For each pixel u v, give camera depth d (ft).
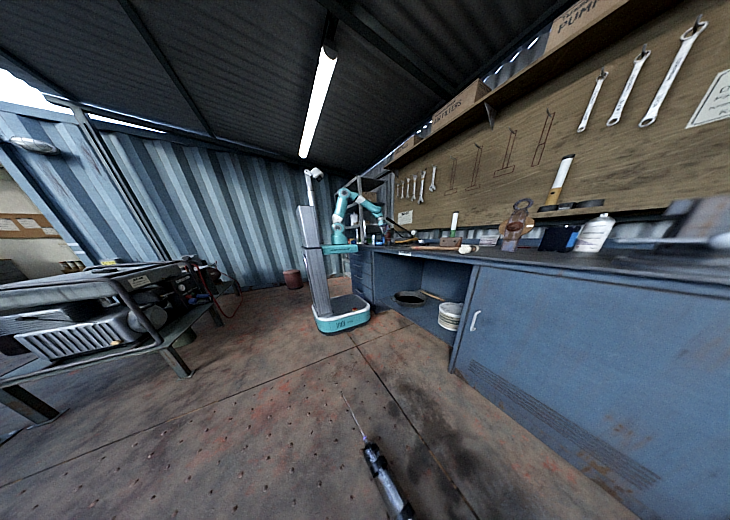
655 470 1.207
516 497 1.491
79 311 2.283
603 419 1.376
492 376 2.147
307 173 3.421
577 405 1.497
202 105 4.243
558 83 2.293
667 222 1.997
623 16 1.675
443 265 4.717
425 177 4.541
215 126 5.049
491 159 3.155
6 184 7.632
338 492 1.549
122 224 5.275
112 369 3.137
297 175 7.244
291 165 6.991
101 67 3.332
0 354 3.660
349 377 2.810
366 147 5.913
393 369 2.956
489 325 2.035
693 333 0.975
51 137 4.270
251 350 3.566
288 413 2.260
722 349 0.917
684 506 1.137
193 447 1.916
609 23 1.729
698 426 1.028
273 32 2.674
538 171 2.654
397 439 1.939
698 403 1.011
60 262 8.888
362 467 1.712
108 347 2.443
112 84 3.696
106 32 2.769
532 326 1.654
